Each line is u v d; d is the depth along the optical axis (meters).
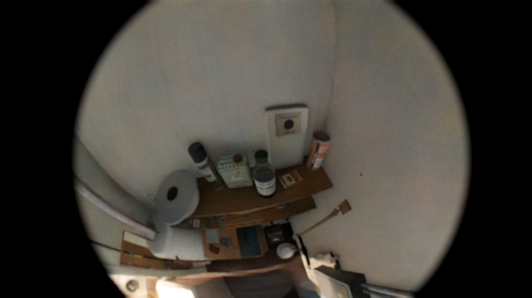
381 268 0.127
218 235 0.998
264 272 1.218
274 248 1.552
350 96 0.300
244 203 0.460
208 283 0.672
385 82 0.142
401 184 0.160
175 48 0.133
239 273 1.178
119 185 0.334
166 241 0.465
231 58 0.236
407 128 0.125
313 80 0.343
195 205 0.407
